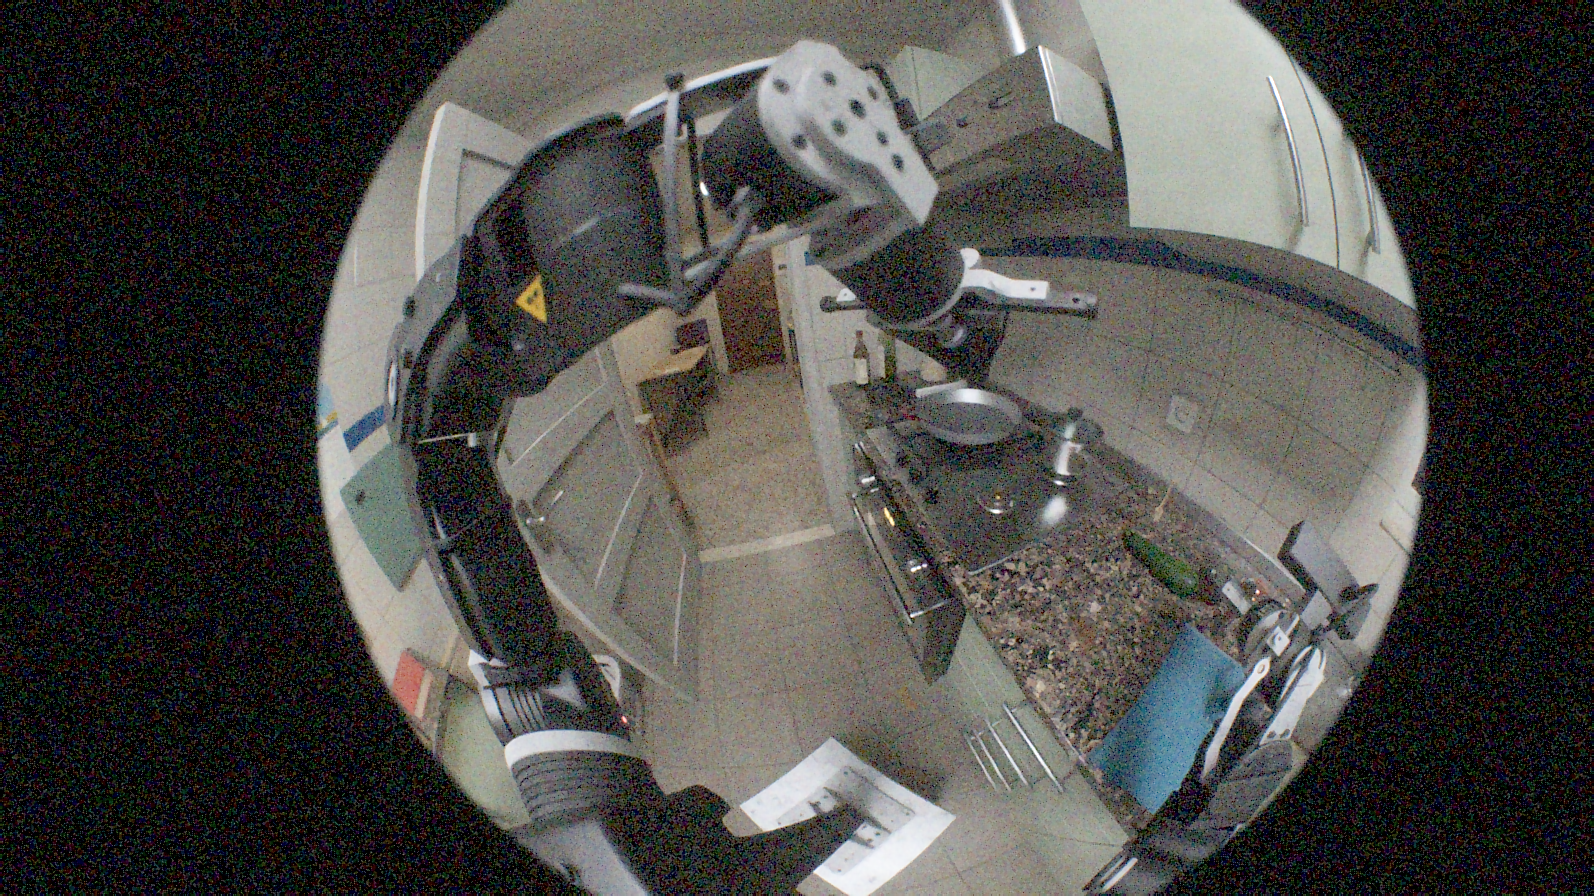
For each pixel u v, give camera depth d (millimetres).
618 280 68
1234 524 355
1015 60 195
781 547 1683
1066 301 119
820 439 1476
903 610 603
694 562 1443
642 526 1039
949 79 583
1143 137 193
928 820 277
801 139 63
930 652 658
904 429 962
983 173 446
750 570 1526
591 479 766
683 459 2619
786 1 402
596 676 112
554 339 68
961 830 364
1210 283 352
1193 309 412
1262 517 284
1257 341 280
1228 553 341
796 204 89
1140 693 215
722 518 1910
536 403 540
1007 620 395
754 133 61
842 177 76
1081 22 218
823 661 1065
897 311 141
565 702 68
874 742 735
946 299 138
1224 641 202
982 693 489
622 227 63
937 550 546
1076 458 597
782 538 1748
